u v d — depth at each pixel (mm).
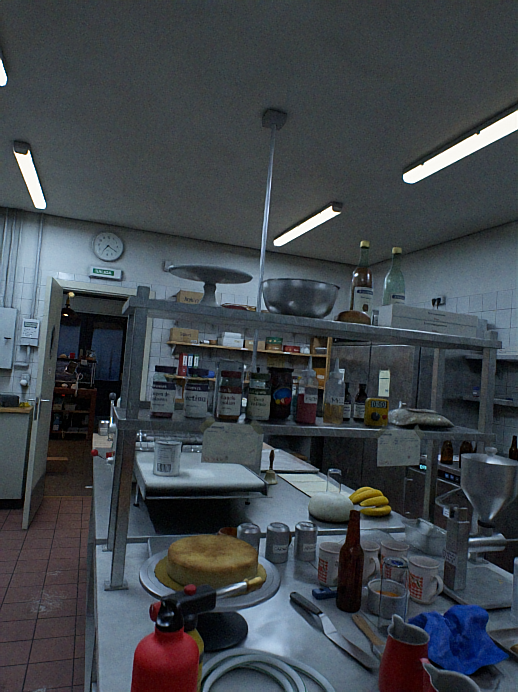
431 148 2712
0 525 3928
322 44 1920
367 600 1188
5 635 2450
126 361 1421
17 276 4624
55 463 5772
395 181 3216
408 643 838
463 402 3801
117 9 1818
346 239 4725
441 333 1526
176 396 5094
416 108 2321
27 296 4652
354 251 5167
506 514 2972
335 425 1425
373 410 1484
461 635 989
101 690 817
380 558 1510
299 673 907
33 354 4664
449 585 1286
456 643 975
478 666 950
